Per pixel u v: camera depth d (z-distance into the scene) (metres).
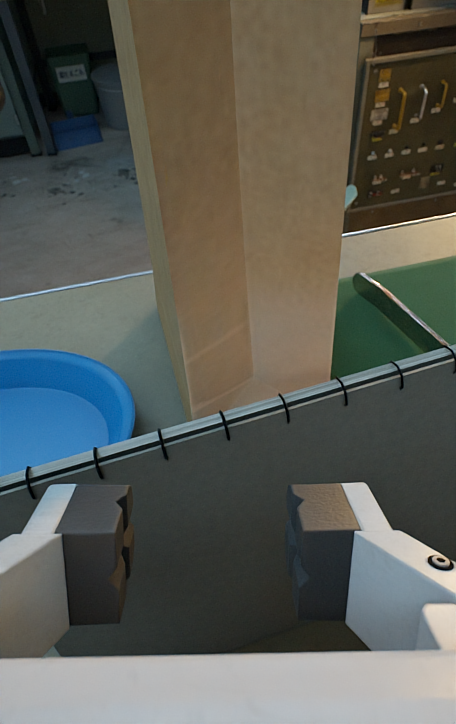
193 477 0.167
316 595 0.086
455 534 0.234
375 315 0.368
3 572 0.071
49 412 0.324
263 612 0.224
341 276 0.400
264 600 0.219
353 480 0.191
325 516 0.086
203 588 0.202
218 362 0.264
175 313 0.234
